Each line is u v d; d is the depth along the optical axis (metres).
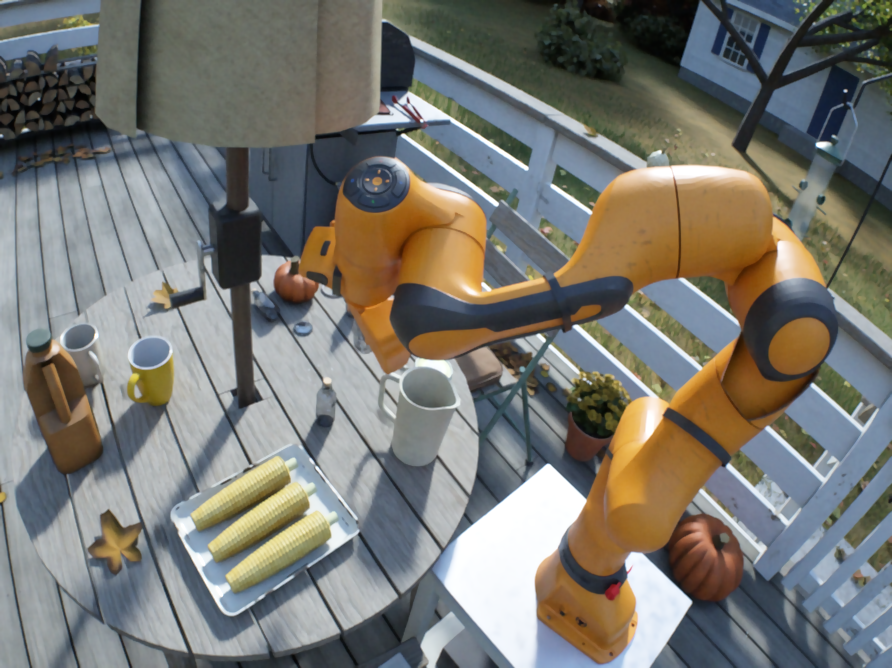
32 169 2.970
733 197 0.474
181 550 0.792
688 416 0.650
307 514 0.895
